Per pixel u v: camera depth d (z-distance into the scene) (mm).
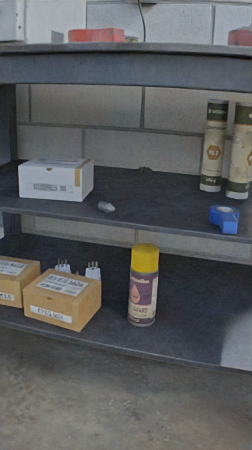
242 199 915
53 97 1234
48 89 1229
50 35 725
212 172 954
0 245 1265
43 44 538
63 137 1272
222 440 789
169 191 954
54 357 1046
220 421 843
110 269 1136
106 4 1093
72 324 839
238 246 1234
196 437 799
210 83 528
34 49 544
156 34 1084
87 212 777
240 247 1233
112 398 909
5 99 1184
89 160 911
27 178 845
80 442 778
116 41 538
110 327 862
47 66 582
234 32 550
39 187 848
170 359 771
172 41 1079
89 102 1208
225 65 514
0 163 1265
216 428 823
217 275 1121
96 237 1363
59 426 816
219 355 776
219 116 905
